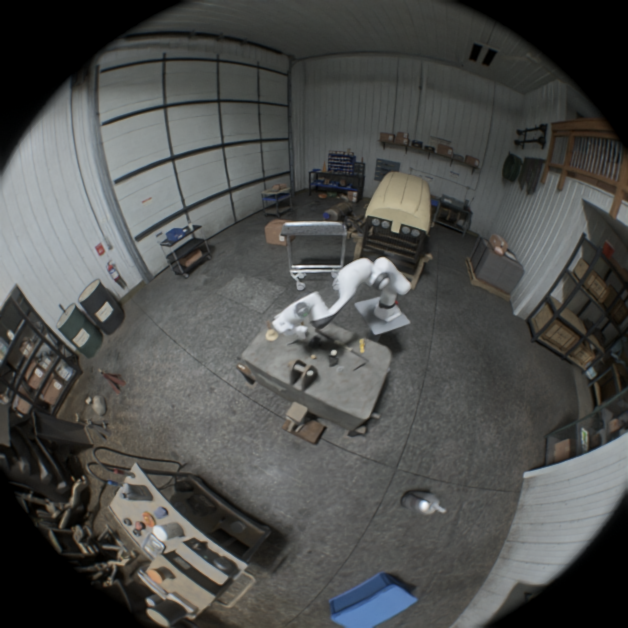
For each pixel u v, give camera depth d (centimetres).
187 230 293.6
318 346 128.0
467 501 104.5
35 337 86.6
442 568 55.8
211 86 167.7
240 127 307.1
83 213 130.9
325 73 293.9
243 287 295.9
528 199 227.4
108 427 132.5
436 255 382.3
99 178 125.4
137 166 176.4
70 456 69.7
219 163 329.6
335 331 140.6
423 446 152.3
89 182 112.2
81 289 176.6
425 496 95.5
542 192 168.4
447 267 353.2
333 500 124.2
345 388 113.3
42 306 99.7
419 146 381.2
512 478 104.5
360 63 232.1
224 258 354.9
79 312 162.5
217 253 369.8
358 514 114.2
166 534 35.8
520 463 113.0
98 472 87.8
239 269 328.2
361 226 439.4
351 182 597.1
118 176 155.1
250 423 169.0
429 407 178.6
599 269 93.9
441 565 59.2
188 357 212.3
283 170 524.1
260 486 129.9
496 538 59.0
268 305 270.6
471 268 338.6
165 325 243.7
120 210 193.8
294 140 491.6
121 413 150.0
